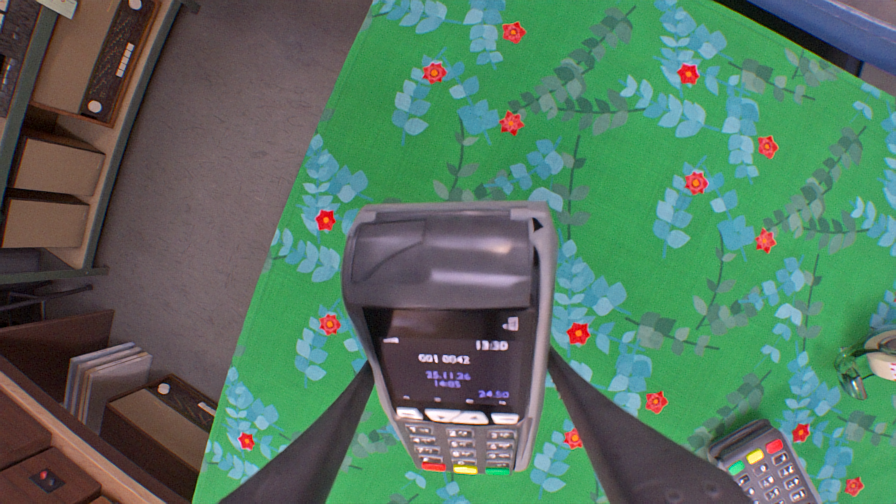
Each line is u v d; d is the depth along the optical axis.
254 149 1.272
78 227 1.228
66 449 0.746
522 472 0.340
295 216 0.356
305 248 0.356
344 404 0.142
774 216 0.297
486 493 0.345
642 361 0.320
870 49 0.293
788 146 0.292
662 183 0.310
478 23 0.324
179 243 1.334
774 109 0.292
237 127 1.277
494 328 0.136
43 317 1.219
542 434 0.335
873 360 0.258
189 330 1.347
